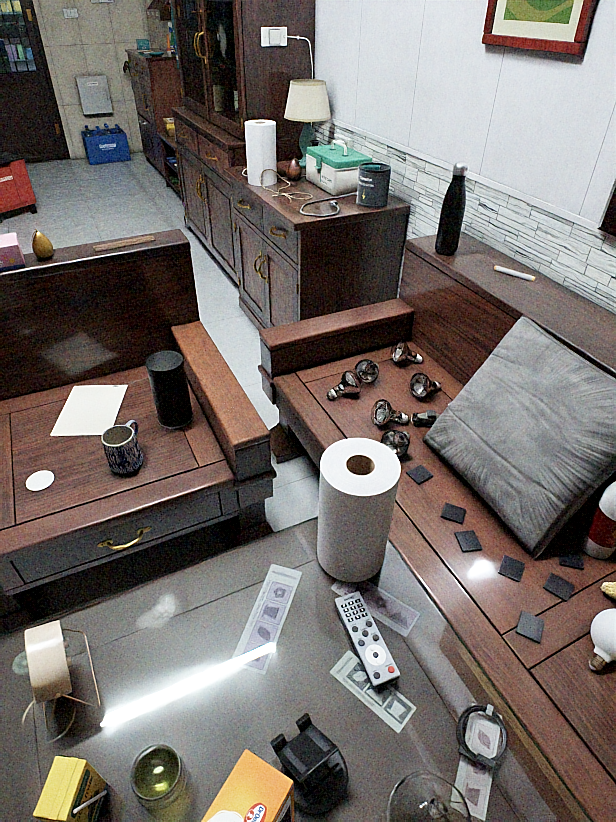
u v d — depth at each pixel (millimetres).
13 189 3731
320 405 1544
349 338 1696
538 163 1396
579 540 1158
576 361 1116
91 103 4910
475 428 1213
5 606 1293
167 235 1532
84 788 581
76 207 4045
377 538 823
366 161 1988
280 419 1883
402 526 1194
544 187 1401
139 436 1420
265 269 2272
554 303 1346
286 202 1960
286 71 2262
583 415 1046
